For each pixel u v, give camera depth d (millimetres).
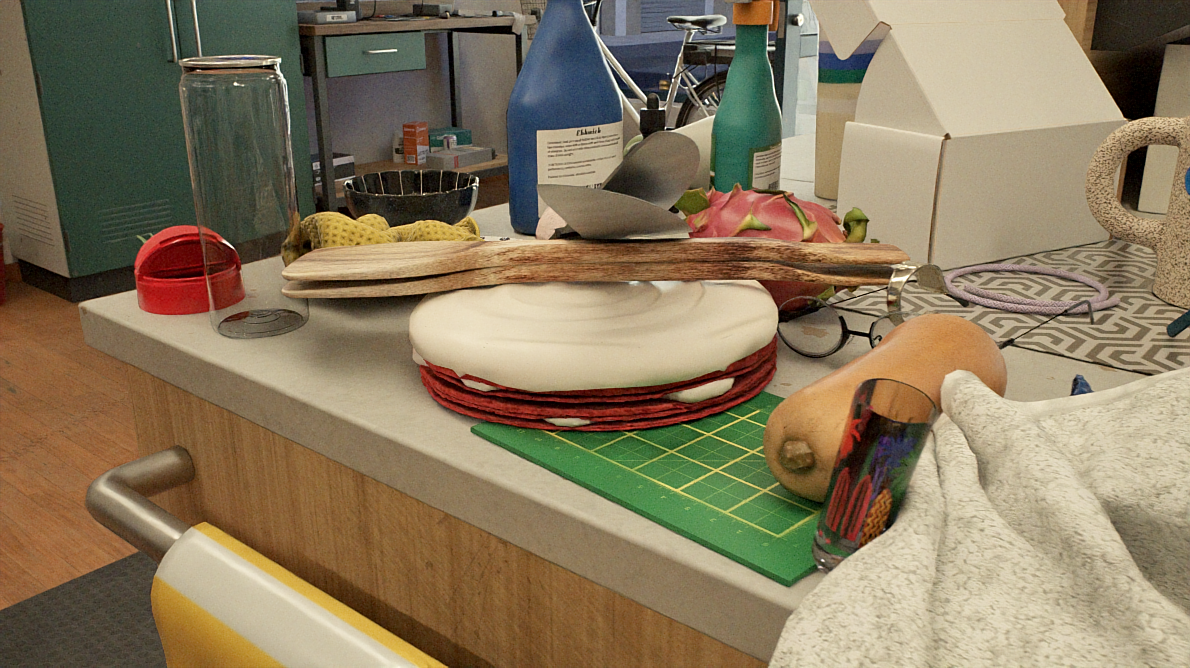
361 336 605
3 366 2994
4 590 1902
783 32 3589
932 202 702
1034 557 325
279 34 3901
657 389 466
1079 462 391
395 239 664
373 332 612
